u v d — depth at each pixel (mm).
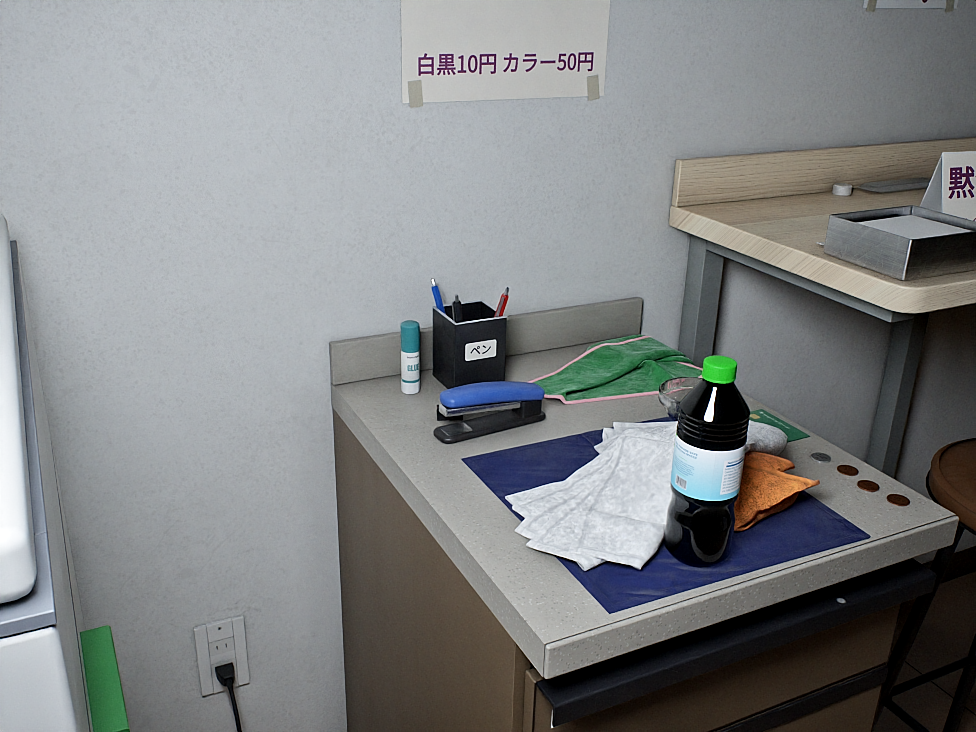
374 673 1298
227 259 1153
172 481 1226
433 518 984
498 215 1298
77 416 1140
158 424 1189
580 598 843
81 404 1137
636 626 819
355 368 1269
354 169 1183
